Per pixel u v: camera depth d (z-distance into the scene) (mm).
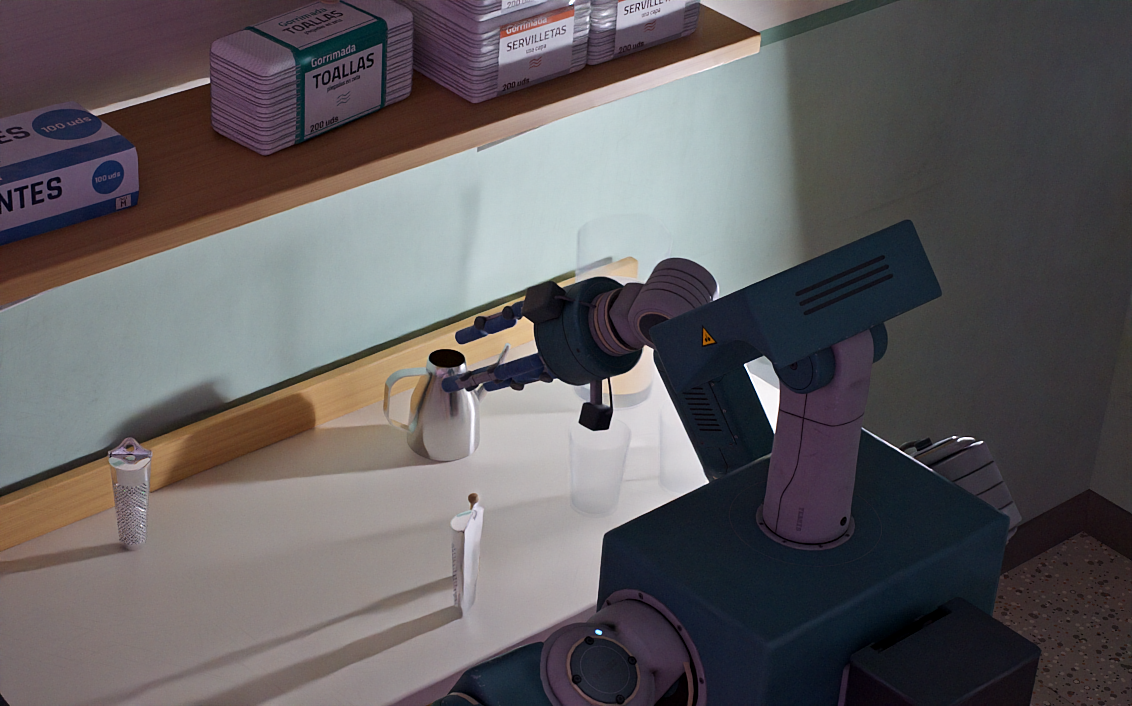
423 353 3117
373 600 2773
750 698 2013
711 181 3408
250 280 2925
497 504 2939
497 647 2719
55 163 2413
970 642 2057
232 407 2997
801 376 2004
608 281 2521
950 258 3879
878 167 3648
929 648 2047
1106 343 4315
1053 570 4428
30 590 2750
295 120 2589
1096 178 4056
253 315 2953
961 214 3845
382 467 2987
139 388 2886
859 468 2193
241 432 2968
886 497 2159
